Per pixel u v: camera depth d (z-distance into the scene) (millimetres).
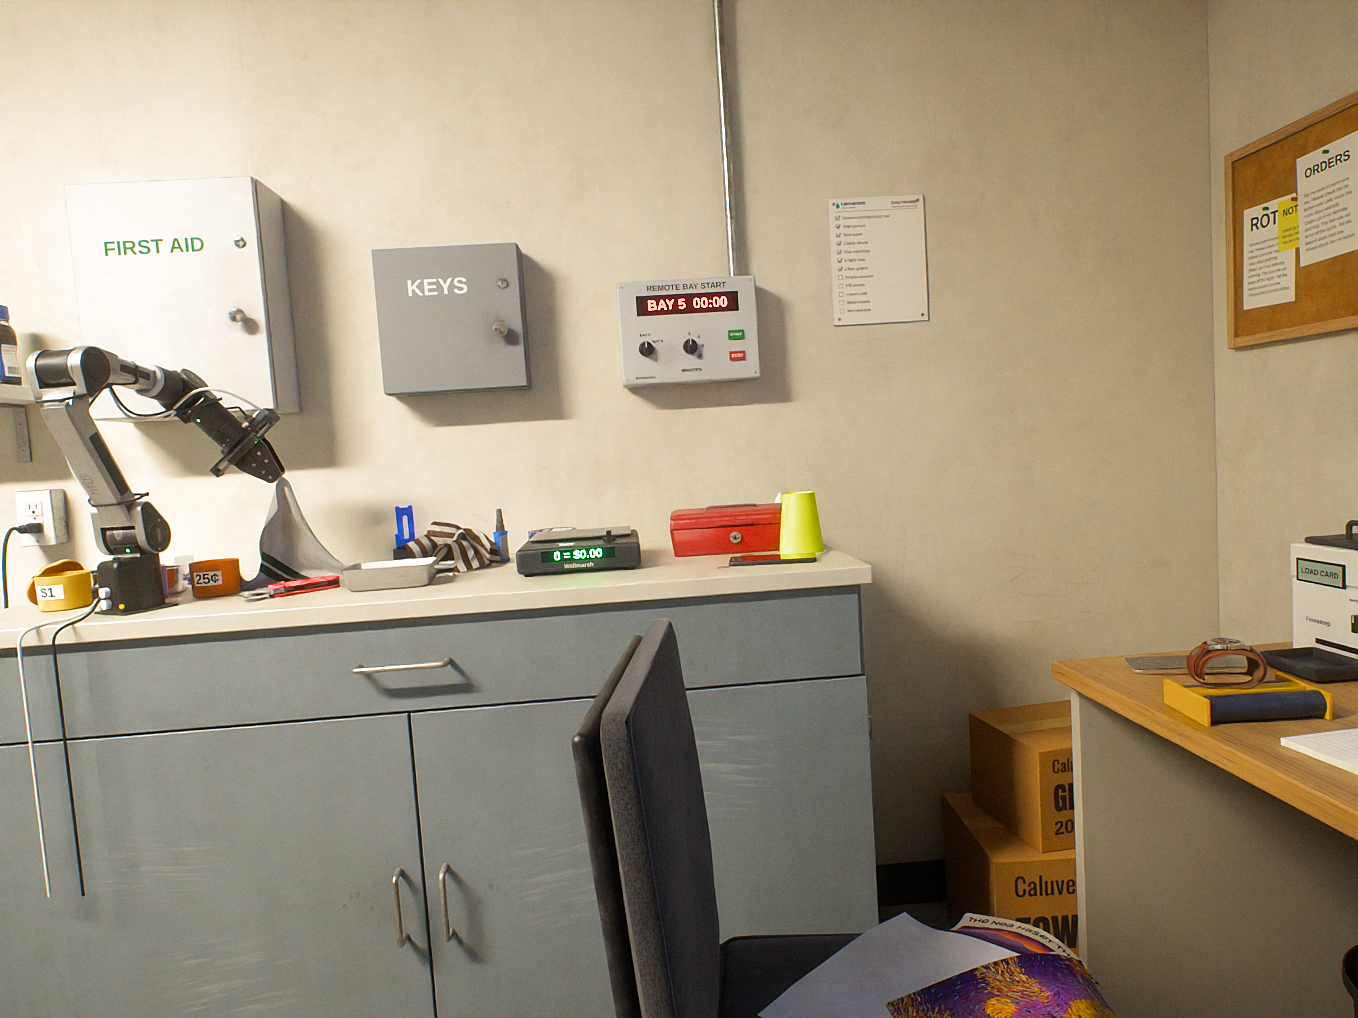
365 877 1438
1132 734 1385
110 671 1389
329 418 1939
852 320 1992
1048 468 2051
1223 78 1962
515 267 1852
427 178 1917
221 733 1407
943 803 1988
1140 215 2023
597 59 1922
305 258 1912
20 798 1394
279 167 1895
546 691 1435
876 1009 1002
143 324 1755
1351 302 1643
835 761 1475
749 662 1454
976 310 2014
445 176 1919
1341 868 1424
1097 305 2031
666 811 787
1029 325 2024
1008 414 2036
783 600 1450
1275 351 1863
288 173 1898
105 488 1403
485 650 1424
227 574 1585
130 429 1914
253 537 1946
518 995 1468
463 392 1927
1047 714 1871
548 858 1455
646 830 740
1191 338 2051
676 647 1101
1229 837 1407
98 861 1408
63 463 1910
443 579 1612
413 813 1436
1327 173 1675
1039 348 2030
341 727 1418
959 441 2033
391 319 1843
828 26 1949
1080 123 1999
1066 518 2062
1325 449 1748
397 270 1837
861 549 2036
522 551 1558
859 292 1989
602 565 1567
